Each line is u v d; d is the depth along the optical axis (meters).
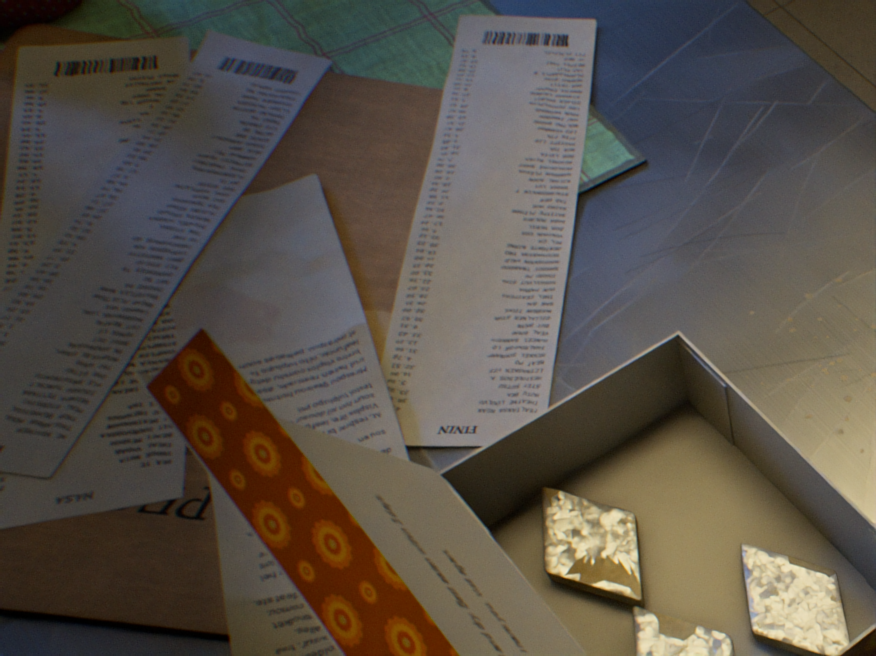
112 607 0.412
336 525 0.270
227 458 0.286
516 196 0.524
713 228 0.519
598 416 0.432
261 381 0.464
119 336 0.473
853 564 0.423
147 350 0.470
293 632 0.408
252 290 0.488
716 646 0.396
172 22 0.583
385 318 0.483
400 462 0.379
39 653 0.408
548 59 0.576
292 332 0.477
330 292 0.486
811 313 0.493
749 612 0.404
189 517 0.431
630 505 0.438
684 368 0.446
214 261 0.495
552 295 0.496
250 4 0.592
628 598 0.408
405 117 0.546
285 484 0.278
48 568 0.420
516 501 0.434
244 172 0.524
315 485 0.275
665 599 0.416
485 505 0.424
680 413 0.462
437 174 0.526
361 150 0.534
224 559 0.419
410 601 0.258
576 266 0.506
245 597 0.412
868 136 0.553
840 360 0.478
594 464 0.448
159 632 0.411
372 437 0.449
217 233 0.504
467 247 0.505
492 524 0.433
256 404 0.287
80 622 0.414
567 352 0.480
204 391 0.293
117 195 0.514
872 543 0.393
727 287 0.500
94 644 0.409
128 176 0.520
